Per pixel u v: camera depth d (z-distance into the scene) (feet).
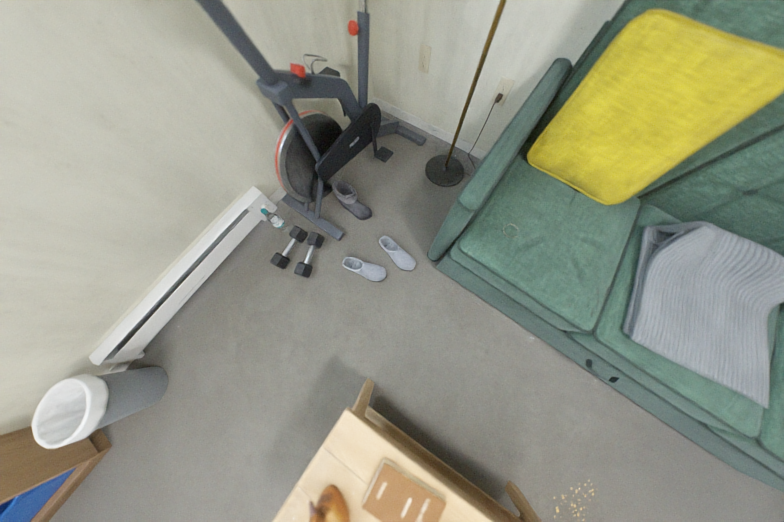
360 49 2.420
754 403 1.624
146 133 1.929
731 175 1.757
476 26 2.479
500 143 1.829
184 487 2.648
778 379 1.710
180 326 3.307
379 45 3.413
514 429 2.777
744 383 1.588
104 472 2.707
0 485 1.939
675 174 2.008
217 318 3.334
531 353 3.062
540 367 3.000
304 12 2.422
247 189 3.262
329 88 2.363
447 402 2.906
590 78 1.703
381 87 4.127
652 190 2.259
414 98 3.897
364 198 3.924
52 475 2.213
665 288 1.848
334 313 3.319
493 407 2.868
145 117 1.860
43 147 1.482
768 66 1.220
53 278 1.920
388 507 1.467
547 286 1.989
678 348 1.692
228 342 3.217
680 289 1.846
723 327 1.735
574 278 1.984
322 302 3.374
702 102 1.380
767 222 1.831
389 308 3.322
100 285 2.288
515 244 2.102
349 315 3.304
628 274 2.022
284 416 2.897
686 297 1.825
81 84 1.469
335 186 3.369
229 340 3.226
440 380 2.995
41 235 1.711
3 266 1.619
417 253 3.577
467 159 4.144
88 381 2.254
